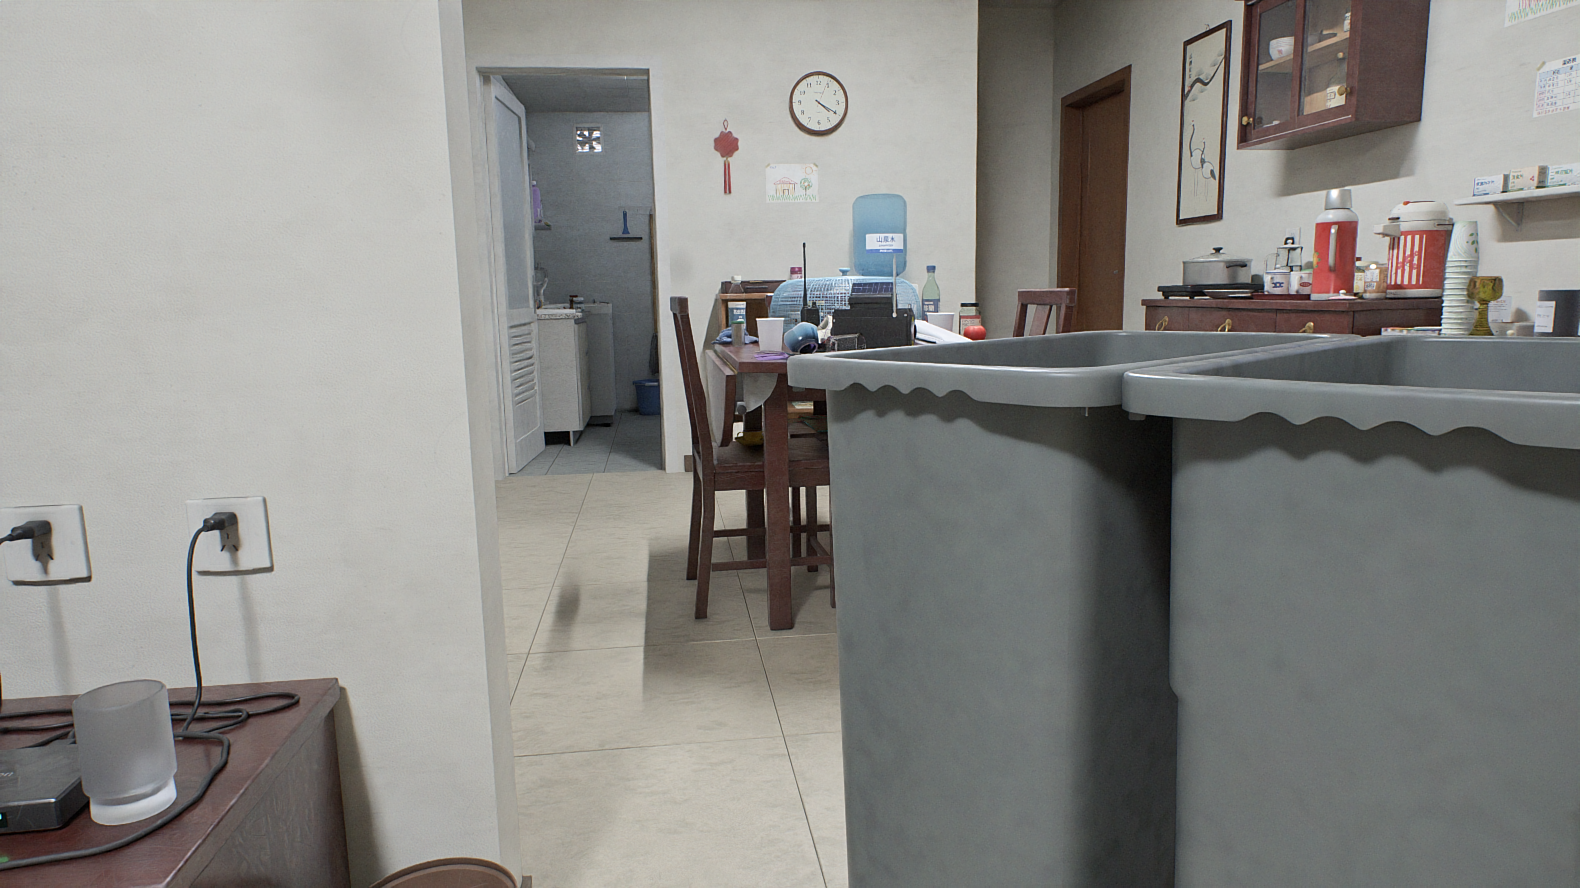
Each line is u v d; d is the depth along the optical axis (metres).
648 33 4.843
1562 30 2.855
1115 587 0.665
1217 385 0.518
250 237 1.119
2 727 1.057
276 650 1.195
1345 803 0.520
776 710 2.223
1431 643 0.480
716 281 5.073
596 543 3.743
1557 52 2.874
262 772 0.963
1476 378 0.846
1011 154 6.522
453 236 1.147
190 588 1.061
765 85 4.953
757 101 4.960
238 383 1.141
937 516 0.690
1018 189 6.564
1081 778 0.671
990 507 0.660
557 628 2.796
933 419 0.679
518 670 2.488
